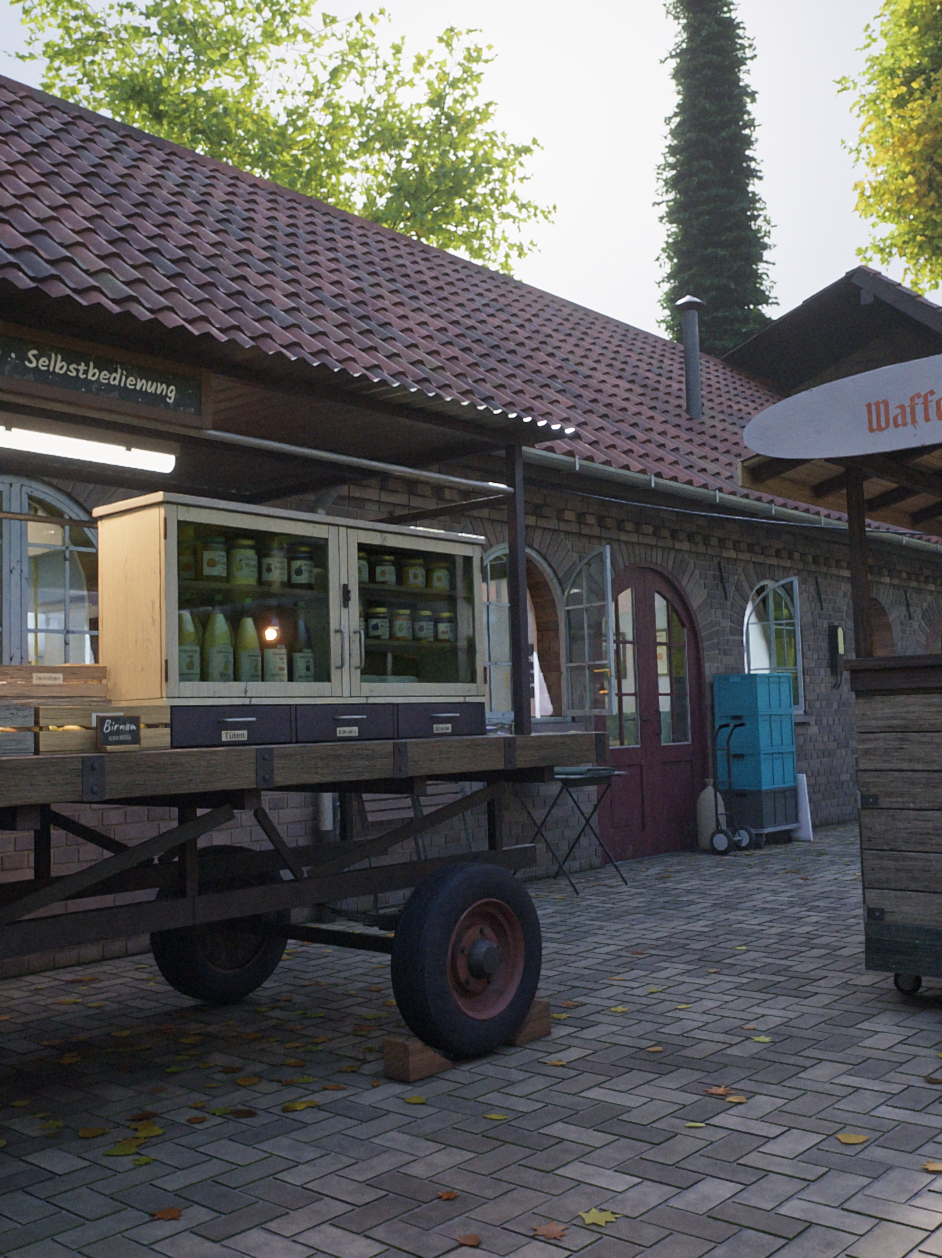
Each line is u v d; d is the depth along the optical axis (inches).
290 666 140.60
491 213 1133.11
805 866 334.34
